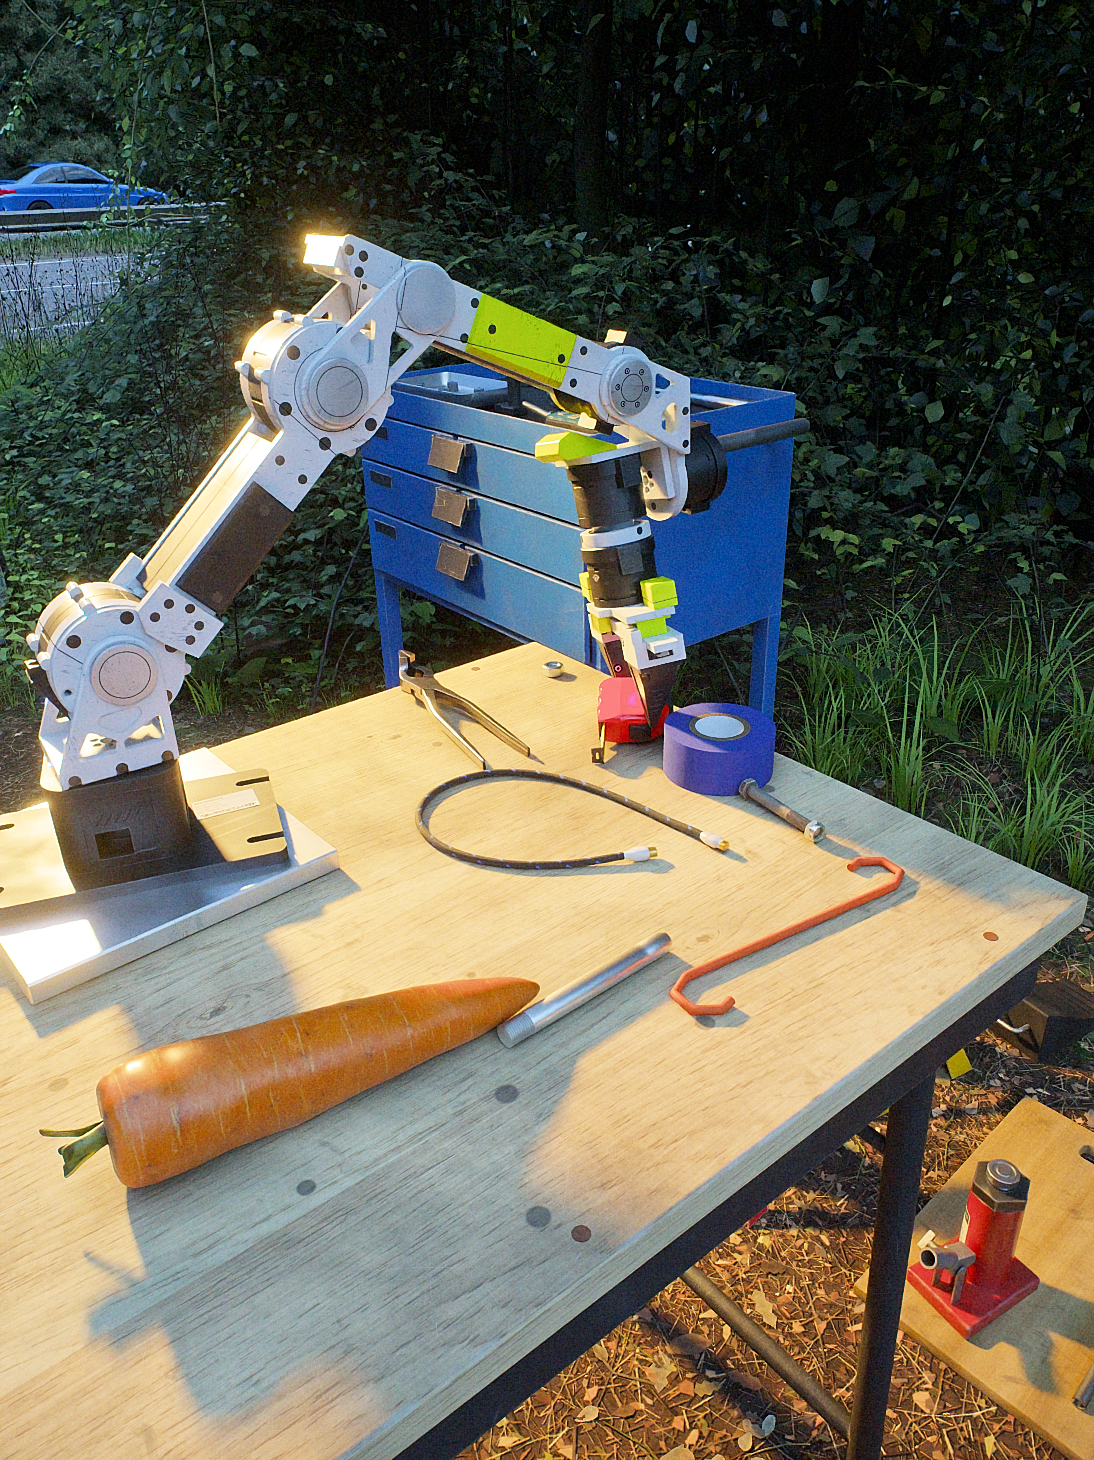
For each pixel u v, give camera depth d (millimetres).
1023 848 2123
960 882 741
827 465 2843
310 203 5304
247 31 3969
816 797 846
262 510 707
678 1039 614
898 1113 775
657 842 796
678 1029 622
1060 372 3957
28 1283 489
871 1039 610
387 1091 586
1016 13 3809
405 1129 562
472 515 1897
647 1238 507
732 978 660
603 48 3571
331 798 868
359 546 2837
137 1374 450
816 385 3378
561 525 1707
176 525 741
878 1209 836
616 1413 1233
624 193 4613
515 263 3511
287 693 2870
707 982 657
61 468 4151
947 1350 1270
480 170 5242
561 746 935
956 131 3610
